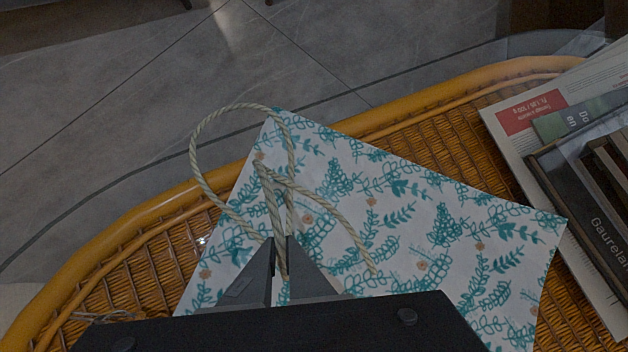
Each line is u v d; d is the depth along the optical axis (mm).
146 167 819
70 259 298
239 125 881
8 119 808
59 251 744
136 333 99
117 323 104
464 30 1070
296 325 99
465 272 330
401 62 1004
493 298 327
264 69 936
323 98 935
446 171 380
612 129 360
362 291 313
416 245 331
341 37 1000
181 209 325
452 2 1096
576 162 340
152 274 309
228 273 301
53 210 765
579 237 334
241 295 140
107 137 827
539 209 344
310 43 980
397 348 88
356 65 980
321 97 935
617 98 390
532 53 870
